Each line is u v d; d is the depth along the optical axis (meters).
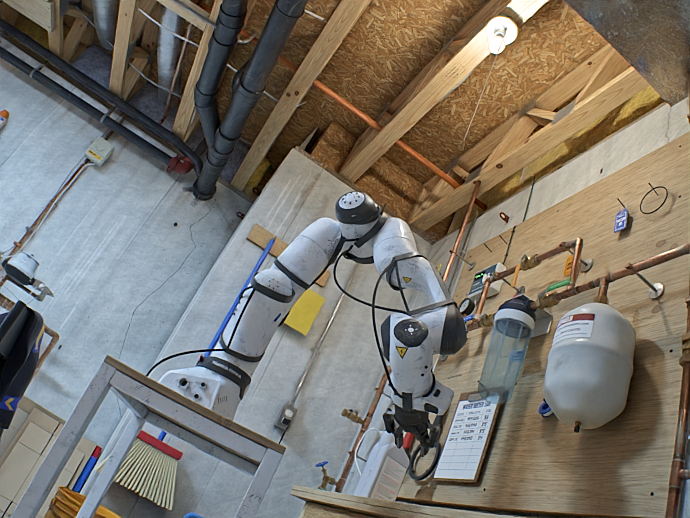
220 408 1.125
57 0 2.534
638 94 1.982
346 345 2.556
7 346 1.407
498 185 2.754
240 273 2.426
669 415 1.017
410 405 1.061
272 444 0.961
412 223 2.971
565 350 1.143
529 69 2.272
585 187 1.906
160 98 3.102
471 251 2.393
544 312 1.592
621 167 1.761
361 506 1.295
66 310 2.682
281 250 2.539
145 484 1.882
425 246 2.971
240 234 2.487
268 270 1.236
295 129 3.259
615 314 1.149
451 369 1.950
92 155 2.913
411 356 1.007
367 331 2.633
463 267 2.371
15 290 2.582
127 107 3.041
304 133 3.257
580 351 1.112
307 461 2.284
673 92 1.491
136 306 2.870
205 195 3.221
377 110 2.863
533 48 2.176
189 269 3.081
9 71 2.902
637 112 1.924
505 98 2.459
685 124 1.550
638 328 1.244
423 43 2.391
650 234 1.390
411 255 1.248
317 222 1.420
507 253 2.085
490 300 1.993
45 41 3.097
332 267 2.657
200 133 3.443
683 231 1.276
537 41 2.140
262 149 2.956
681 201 1.341
